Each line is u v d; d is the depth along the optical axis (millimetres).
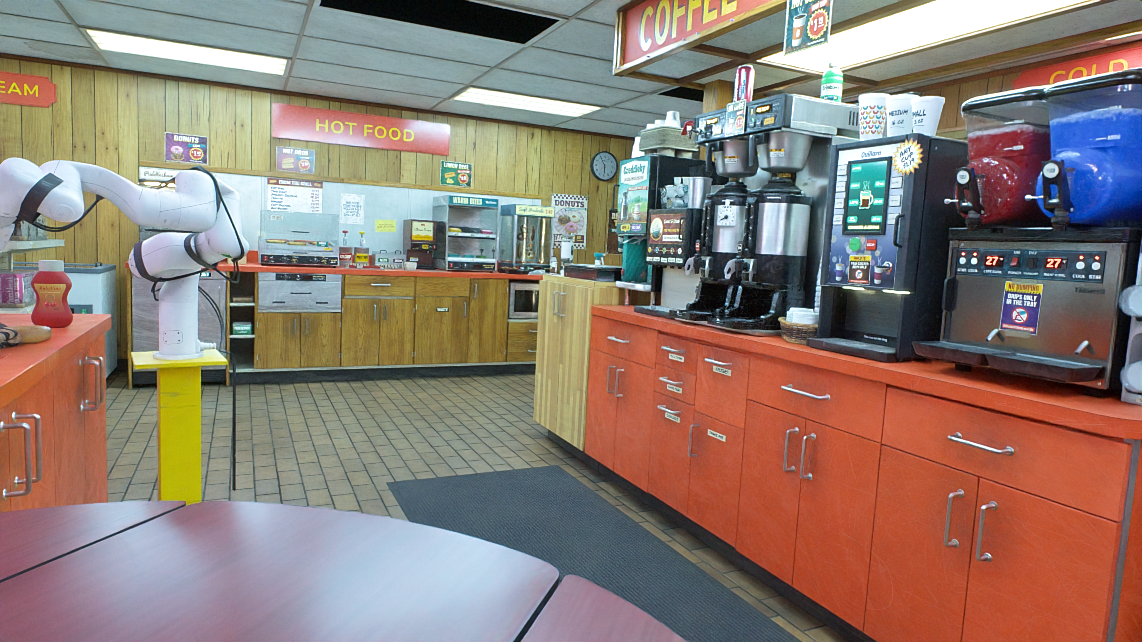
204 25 4043
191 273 1872
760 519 2362
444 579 825
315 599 765
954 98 4390
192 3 3658
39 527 910
